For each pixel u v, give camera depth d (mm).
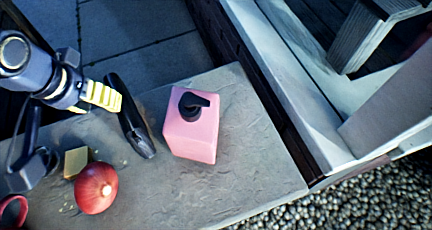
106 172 423
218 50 1010
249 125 498
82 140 524
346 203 746
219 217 415
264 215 754
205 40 1214
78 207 450
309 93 502
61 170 492
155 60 1262
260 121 500
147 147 429
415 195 737
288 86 516
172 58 1256
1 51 234
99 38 1401
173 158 479
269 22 624
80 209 448
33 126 270
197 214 421
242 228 742
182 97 368
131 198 448
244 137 486
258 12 648
